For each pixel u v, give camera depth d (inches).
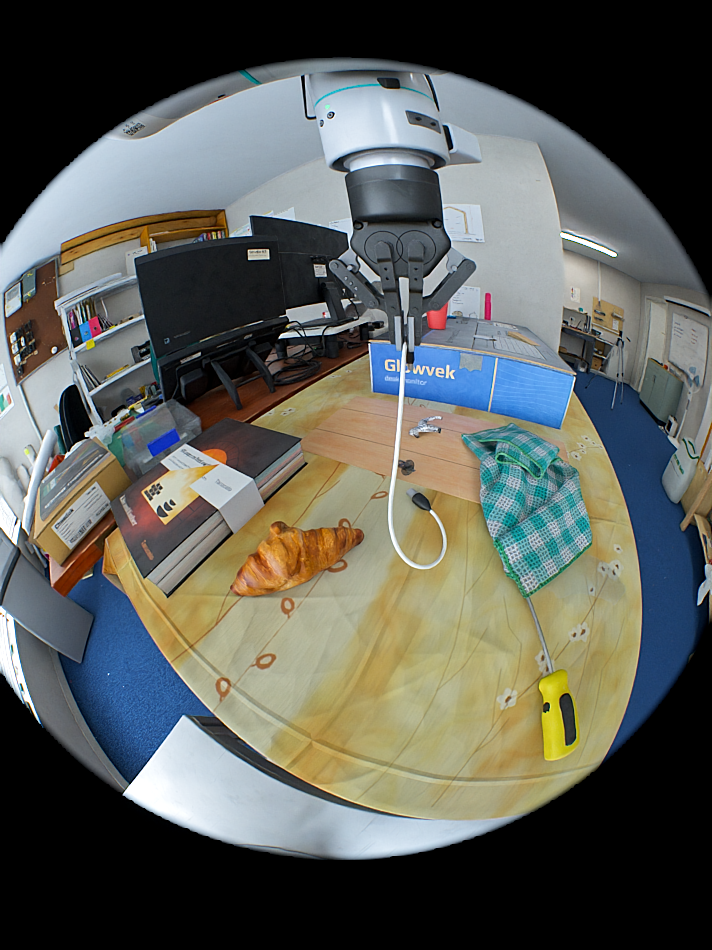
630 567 5.84
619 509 8.75
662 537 22.39
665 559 17.97
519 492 10.73
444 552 9.91
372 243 6.02
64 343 40.08
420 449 16.16
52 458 45.81
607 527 8.34
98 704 11.70
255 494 12.86
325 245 33.60
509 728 3.34
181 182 30.18
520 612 7.00
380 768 3.28
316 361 32.34
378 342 21.07
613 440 55.84
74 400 35.68
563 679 3.54
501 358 16.28
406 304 62.84
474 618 7.41
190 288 17.35
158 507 11.30
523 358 15.37
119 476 14.02
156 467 14.58
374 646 7.29
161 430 23.33
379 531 11.52
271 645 7.51
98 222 23.22
